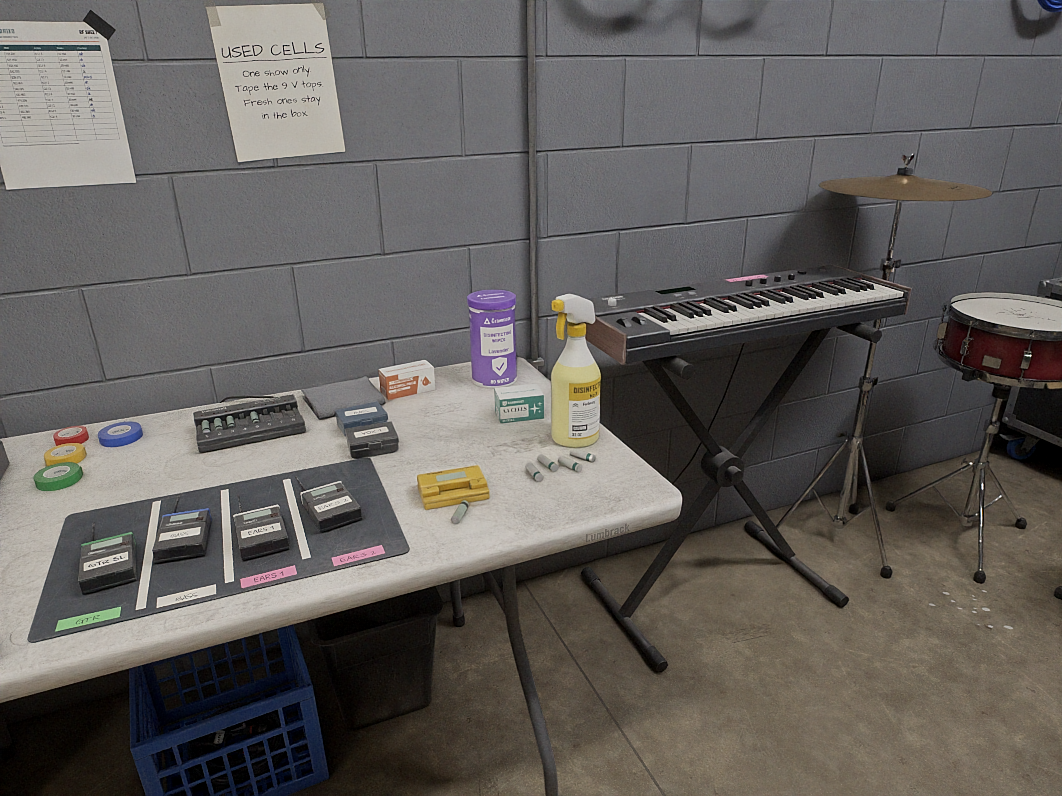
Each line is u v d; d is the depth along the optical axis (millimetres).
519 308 1844
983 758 1598
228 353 1603
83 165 1368
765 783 1552
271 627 991
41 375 1472
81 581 993
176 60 1366
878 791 1530
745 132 1914
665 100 1790
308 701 1464
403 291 1708
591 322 1338
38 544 1119
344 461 1342
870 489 2176
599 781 1563
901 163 2166
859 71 1984
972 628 1971
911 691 1775
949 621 1997
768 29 1829
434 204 1661
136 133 1384
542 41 1620
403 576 1046
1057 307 2118
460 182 1665
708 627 1991
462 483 1229
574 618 2031
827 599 2088
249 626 976
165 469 1329
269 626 989
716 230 1993
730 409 2261
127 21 1314
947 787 1535
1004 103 2241
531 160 1692
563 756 1622
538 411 1493
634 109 1767
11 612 976
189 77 1384
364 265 1649
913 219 2270
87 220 1405
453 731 1687
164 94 1378
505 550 1102
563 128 1714
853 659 1875
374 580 1034
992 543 2320
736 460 1917
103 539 1078
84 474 1316
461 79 1582
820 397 2402
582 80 1689
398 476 1296
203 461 1355
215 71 1397
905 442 2671
